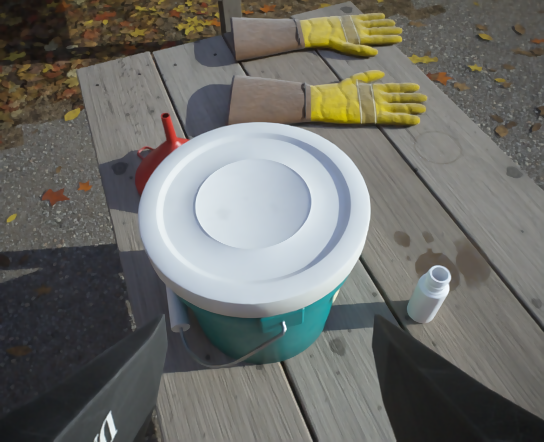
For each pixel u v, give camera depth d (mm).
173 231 403
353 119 749
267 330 401
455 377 90
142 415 105
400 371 101
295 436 480
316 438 479
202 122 780
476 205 652
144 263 615
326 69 856
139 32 2418
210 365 439
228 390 511
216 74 859
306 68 860
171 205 421
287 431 483
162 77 865
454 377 90
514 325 543
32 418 77
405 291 575
